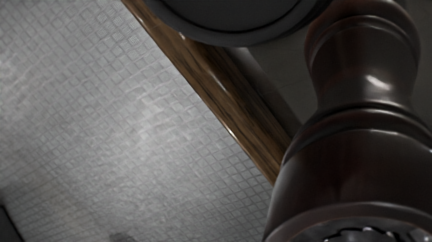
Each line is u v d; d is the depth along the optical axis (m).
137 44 1.349
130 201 1.791
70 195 1.867
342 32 0.183
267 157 0.266
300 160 0.124
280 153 0.265
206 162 1.568
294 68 0.257
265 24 0.132
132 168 1.674
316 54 0.192
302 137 0.134
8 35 1.439
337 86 0.161
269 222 0.118
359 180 0.105
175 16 0.133
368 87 0.149
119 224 1.902
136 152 1.619
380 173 0.105
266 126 0.261
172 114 1.478
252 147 0.264
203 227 1.781
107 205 1.844
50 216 2.002
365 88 0.148
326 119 0.131
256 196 1.611
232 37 0.134
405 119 0.124
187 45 0.234
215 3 0.131
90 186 1.797
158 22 0.229
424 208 0.098
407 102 0.148
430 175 0.108
